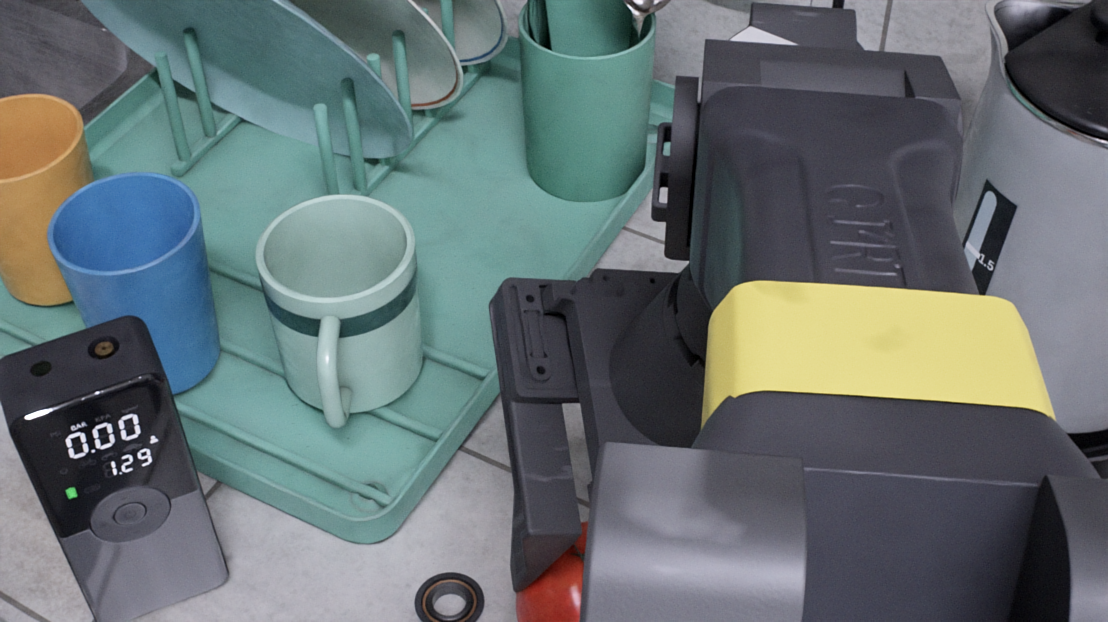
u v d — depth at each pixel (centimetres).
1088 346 70.3
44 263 80.9
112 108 94.8
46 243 79.9
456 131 95.9
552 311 54.6
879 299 24.8
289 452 76.1
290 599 71.4
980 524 20.8
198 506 66.7
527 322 54.3
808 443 21.2
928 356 23.3
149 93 97.8
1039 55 66.1
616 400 52.2
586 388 52.3
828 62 38.4
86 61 109.4
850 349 23.5
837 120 34.3
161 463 63.6
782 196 30.3
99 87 110.5
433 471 74.9
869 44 88.8
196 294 75.2
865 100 35.7
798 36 47.1
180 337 75.8
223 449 77.0
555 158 88.5
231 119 95.8
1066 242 67.0
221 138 95.3
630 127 87.3
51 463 60.5
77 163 78.5
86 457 61.2
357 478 75.7
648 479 19.7
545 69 83.8
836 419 21.9
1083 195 65.1
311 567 72.7
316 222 77.1
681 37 96.1
